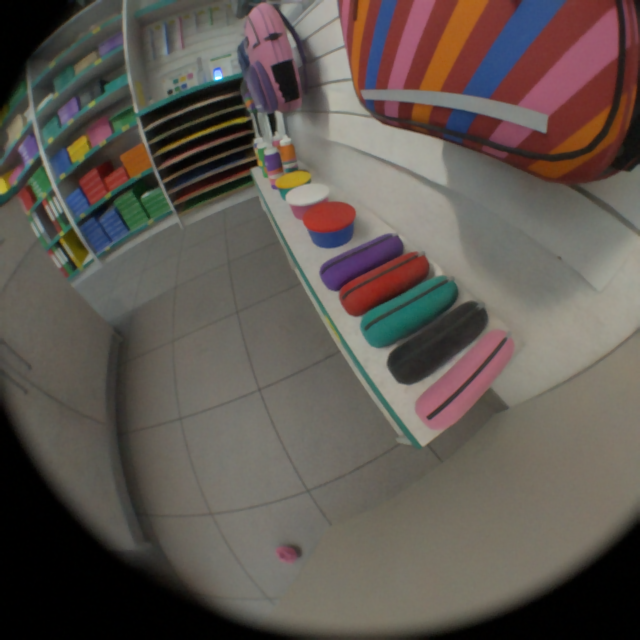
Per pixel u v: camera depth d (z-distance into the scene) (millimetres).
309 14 405
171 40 674
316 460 404
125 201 989
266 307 787
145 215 1178
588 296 197
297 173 804
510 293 341
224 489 294
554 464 96
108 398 352
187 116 1203
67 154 444
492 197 290
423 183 442
